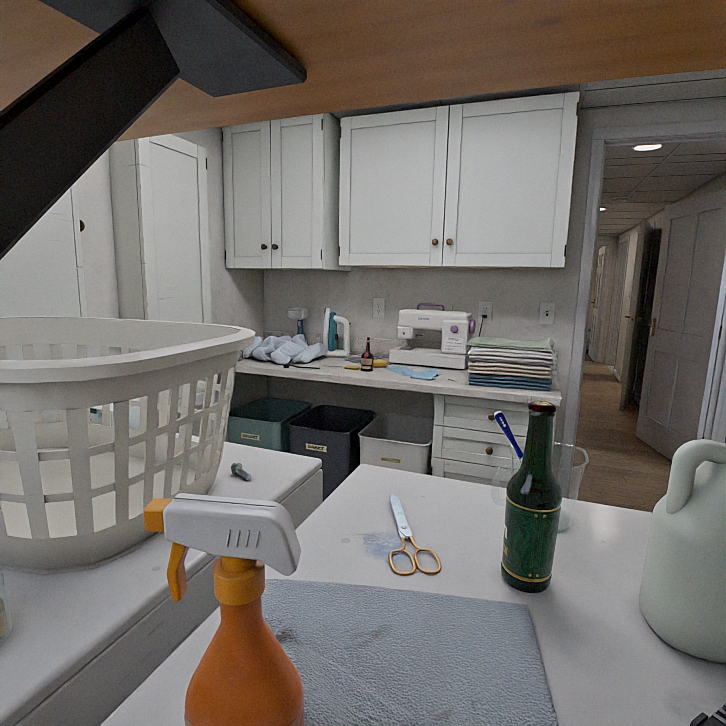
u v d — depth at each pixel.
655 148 2.615
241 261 2.471
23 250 1.034
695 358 3.250
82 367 0.467
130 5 0.076
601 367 7.469
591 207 2.149
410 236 2.194
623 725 0.371
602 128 2.079
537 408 0.512
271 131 2.282
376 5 0.082
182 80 0.116
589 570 0.581
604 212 5.113
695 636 0.434
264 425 2.418
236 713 0.288
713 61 0.098
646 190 3.857
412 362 2.356
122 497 0.570
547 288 2.292
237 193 2.421
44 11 0.084
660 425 3.669
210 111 0.138
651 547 0.483
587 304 2.227
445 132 2.050
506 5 0.081
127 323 0.926
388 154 2.168
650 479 3.173
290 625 0.474
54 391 0.486
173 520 0.277
